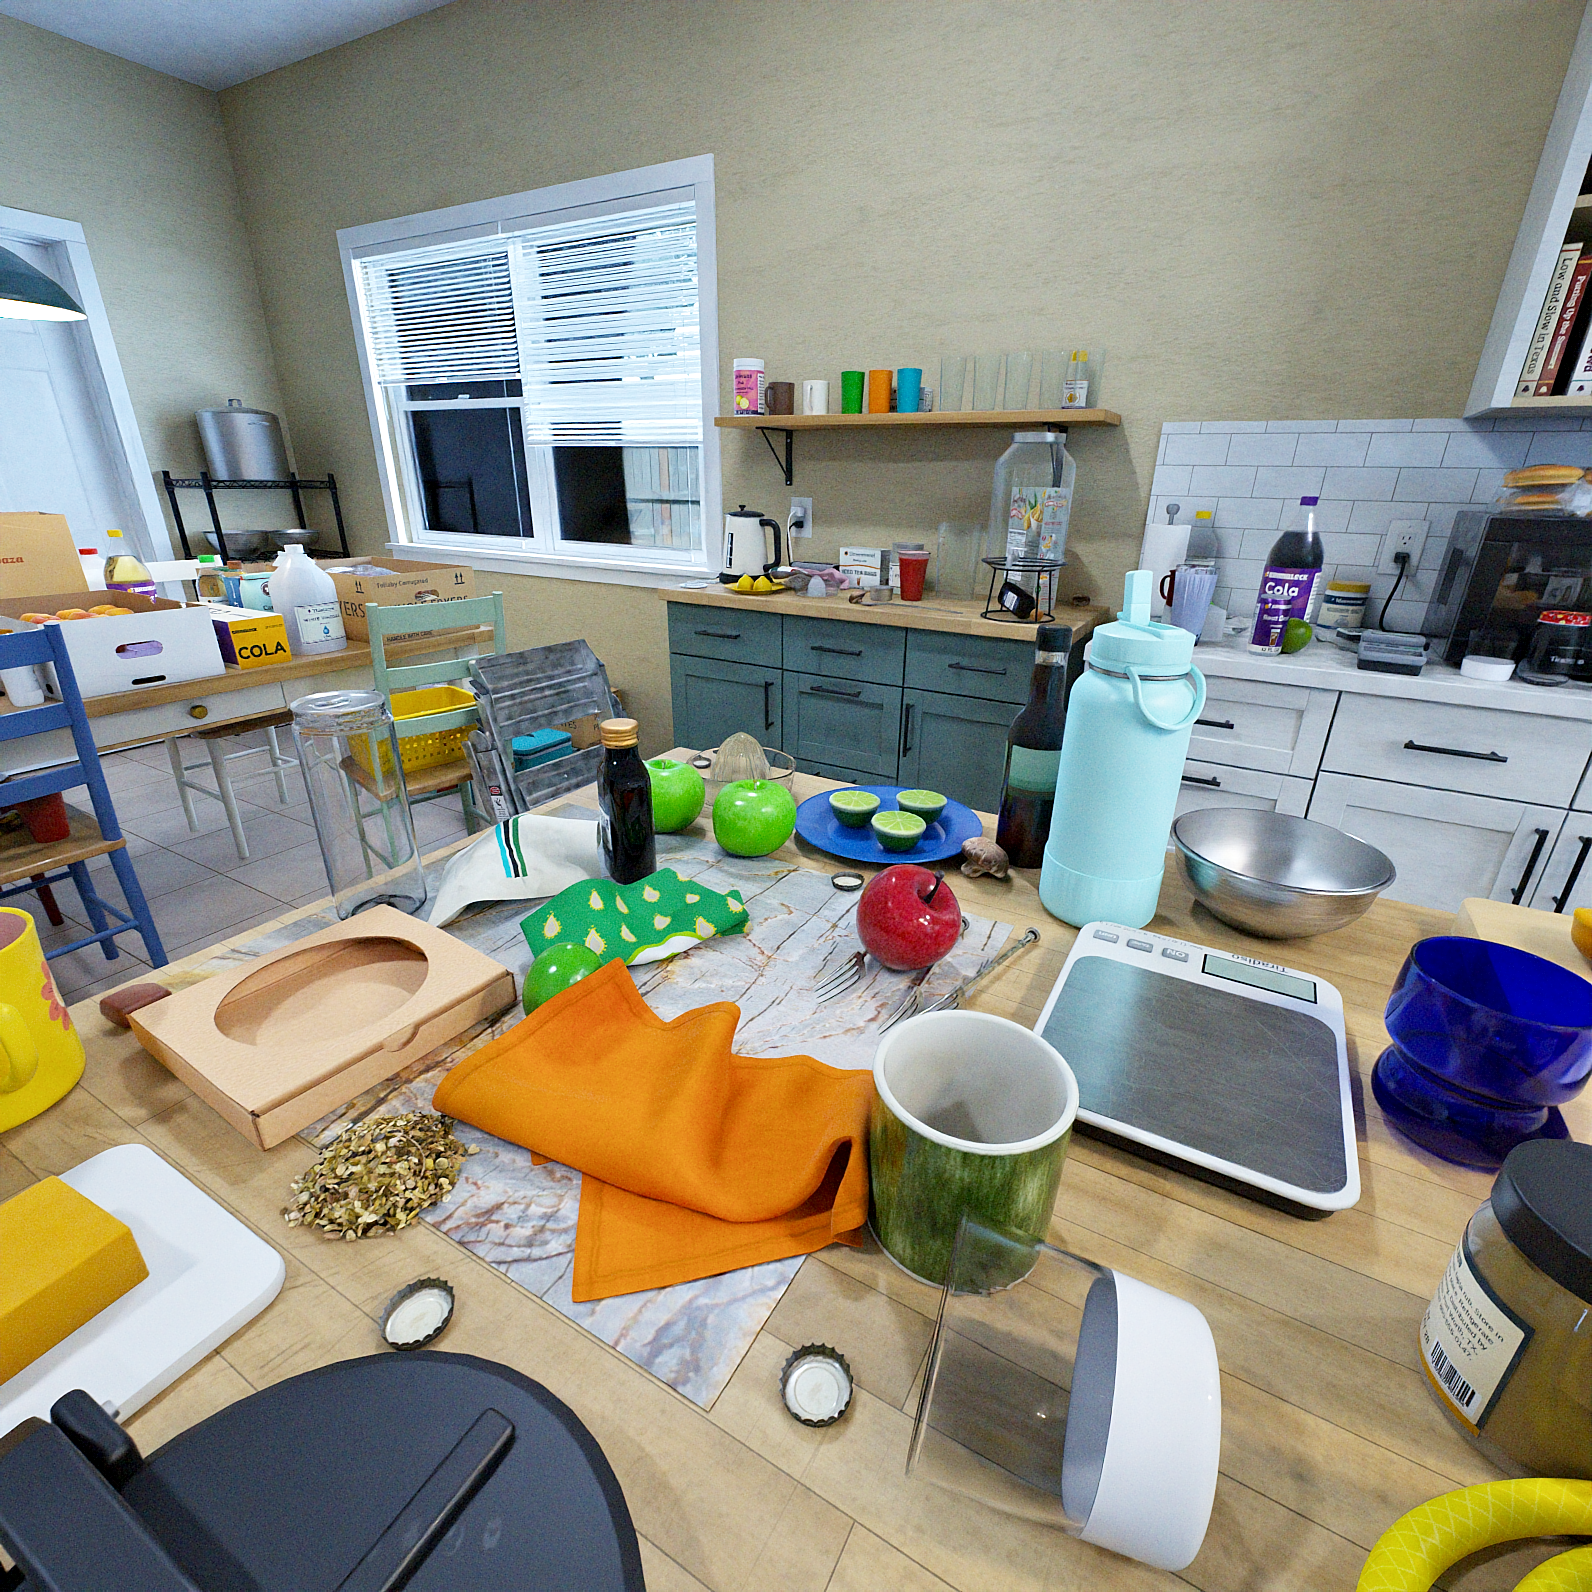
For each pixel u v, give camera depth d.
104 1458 0.248
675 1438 0.296
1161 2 1.833
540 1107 0.415
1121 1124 0.417
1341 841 0.663
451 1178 0.399
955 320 2.267
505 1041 0.456
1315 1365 0.325
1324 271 1.846
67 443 3.320
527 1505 0.248
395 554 3.800
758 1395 0.311
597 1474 0.257
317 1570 0.232
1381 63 1.693
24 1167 0.405
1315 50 1.735
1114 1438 0.240
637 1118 0.414
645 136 2.540
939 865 0.740
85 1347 0.313
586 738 3.185
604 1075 0.453
